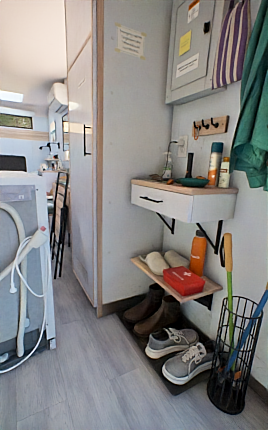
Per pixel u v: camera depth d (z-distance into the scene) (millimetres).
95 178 1160
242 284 975
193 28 977
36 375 993
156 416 852
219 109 999
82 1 1066
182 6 1024
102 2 971
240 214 954
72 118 1421
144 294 1519
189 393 944
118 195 1244
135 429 808
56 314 1399
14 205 869
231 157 745
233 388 907
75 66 1264
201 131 1081
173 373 969
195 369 1015
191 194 828
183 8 1019
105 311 1400
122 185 1240
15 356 1059
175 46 1086
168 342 1120
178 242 1344
